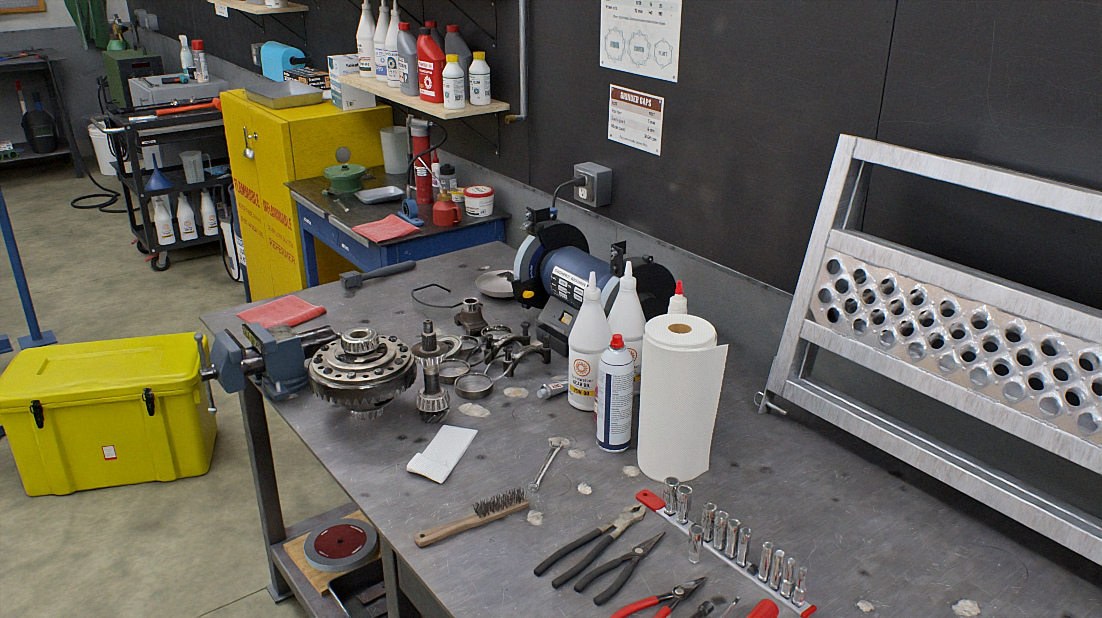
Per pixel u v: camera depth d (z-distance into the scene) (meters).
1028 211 1.524
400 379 1.671
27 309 3.923
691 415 1.500
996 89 1.516
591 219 2.570
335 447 1.659
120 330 4.118
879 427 1.546
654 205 2.327
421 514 1.476
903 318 1.510
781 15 1.844
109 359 2.993
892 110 1.689
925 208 1.685
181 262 4.906
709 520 1.381
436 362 1.670
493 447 1.660
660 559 1.375
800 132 1.880
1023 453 1.645
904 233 1.736
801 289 1.669
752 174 2.021
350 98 3.365
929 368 1.475
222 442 3.259
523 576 1.340
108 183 6.309
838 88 1.776
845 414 1.599
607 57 2.327
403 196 3.089
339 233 2.983
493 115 2.854
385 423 1.736
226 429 3.340
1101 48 1.365
